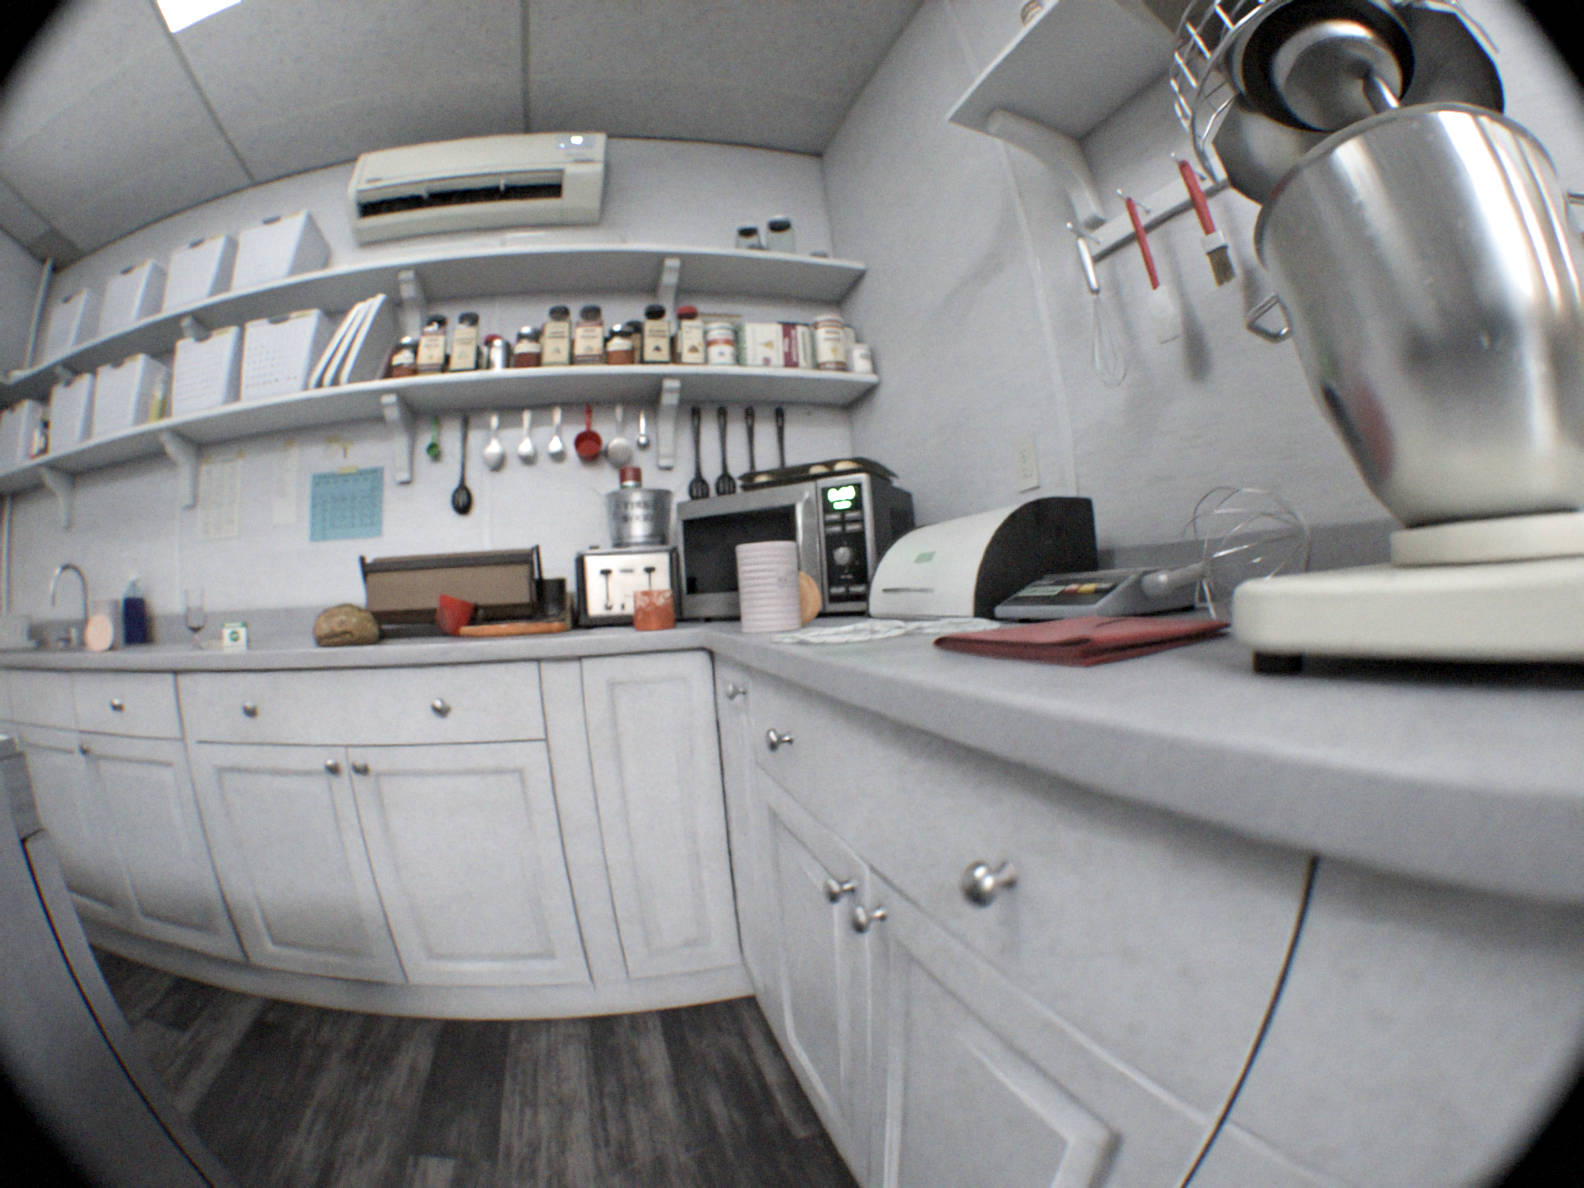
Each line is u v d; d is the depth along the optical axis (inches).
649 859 45.93
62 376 34.21
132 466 46.32
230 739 34.53
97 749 27.66
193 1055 19.24
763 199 76.68
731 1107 32.77
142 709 30.77
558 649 43.77
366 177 51.33
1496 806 2.58
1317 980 4.90
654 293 71.62
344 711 38.67
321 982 35.54
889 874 19.30
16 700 21.79
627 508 60.72
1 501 31.06
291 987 34.15
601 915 44.76
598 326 60.04
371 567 51.14
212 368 43.83
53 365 31.84
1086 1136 8.77
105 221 34.47
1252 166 12.67
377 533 60.26
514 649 42.71
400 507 61.41
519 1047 37.58
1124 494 36.48
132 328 38.27
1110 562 37.23
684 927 46.43
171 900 29.45
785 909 32.60
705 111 67.35
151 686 31.42
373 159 51.41
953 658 18.71
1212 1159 5.18
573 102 60.73
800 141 76.11
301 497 56.96
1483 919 2.55
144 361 39.66
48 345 30.12
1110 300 34.93
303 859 36.10
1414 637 6.04
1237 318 25.50
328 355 50.05
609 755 45.43
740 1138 29.31
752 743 37.36
